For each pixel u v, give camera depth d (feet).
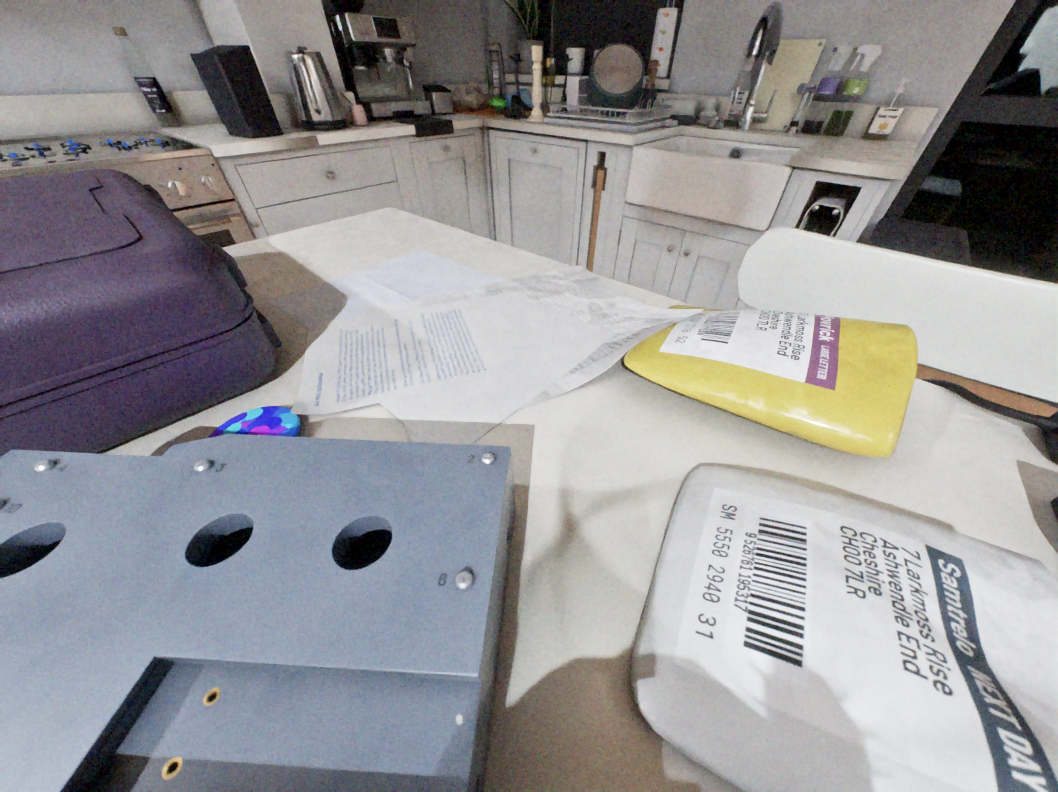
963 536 0.585
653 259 5.408
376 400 0.932
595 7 6.317
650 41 6.095
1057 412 0.867
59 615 0.399
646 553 0.657
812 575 0.524
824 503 0.636
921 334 1.194
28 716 0.338
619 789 0.442
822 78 4.622
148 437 0.841
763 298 1.463
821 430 0.769
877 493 0.757
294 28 4.379
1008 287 1.026
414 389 0.961
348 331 1.173
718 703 0.463
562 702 0.502
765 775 0.418
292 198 4.451
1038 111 4.337
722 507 0.666
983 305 1.074
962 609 0.487
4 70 3.714
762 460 0.816
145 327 0.732
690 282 5.243
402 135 5.099
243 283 0.897
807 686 0.442
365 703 0.370
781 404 0.799
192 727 0.355
